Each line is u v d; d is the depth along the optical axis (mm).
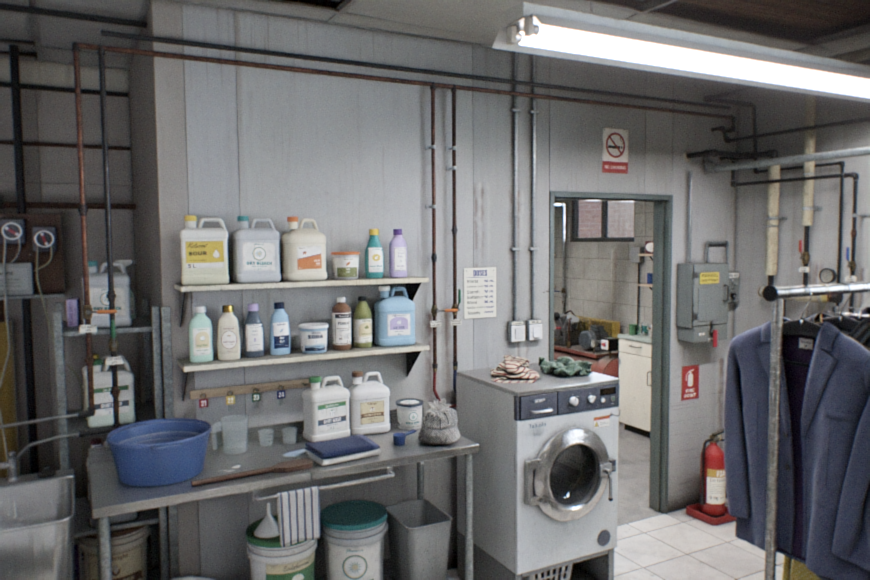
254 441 3127
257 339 3051
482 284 3740
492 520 3335
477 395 3414
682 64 2809
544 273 3933
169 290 3005
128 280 3026
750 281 4562
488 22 3141
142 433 2815
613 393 3364
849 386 1928
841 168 3935
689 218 4396
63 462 2884
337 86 3302
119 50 2810
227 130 3078
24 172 3614
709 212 4523
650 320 6626
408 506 3345
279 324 3107
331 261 3340
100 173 4076
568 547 3295
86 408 3115
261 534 2865
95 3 2960
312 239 3116
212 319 3097
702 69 2870
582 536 3332
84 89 3951
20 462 3973
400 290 3392
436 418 3033
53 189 3968
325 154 3294
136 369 4231
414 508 3360
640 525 4314
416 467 3624
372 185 3415
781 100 4312
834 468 1976
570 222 7649
